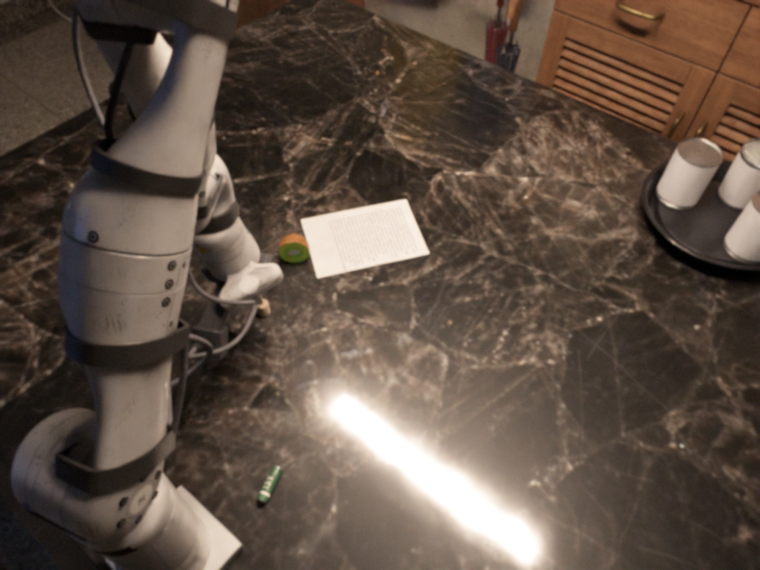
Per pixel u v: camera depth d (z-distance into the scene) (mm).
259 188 1180
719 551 773
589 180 1211
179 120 395
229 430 864
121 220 403
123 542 565
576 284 1043
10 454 837
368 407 891
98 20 407
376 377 922
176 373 921
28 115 2447
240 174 1204
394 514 795
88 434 498
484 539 777
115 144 413
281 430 866
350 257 1072
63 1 3012
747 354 959
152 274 427
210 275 847
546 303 1016
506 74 1441
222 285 817
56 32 2845
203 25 373
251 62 1455
